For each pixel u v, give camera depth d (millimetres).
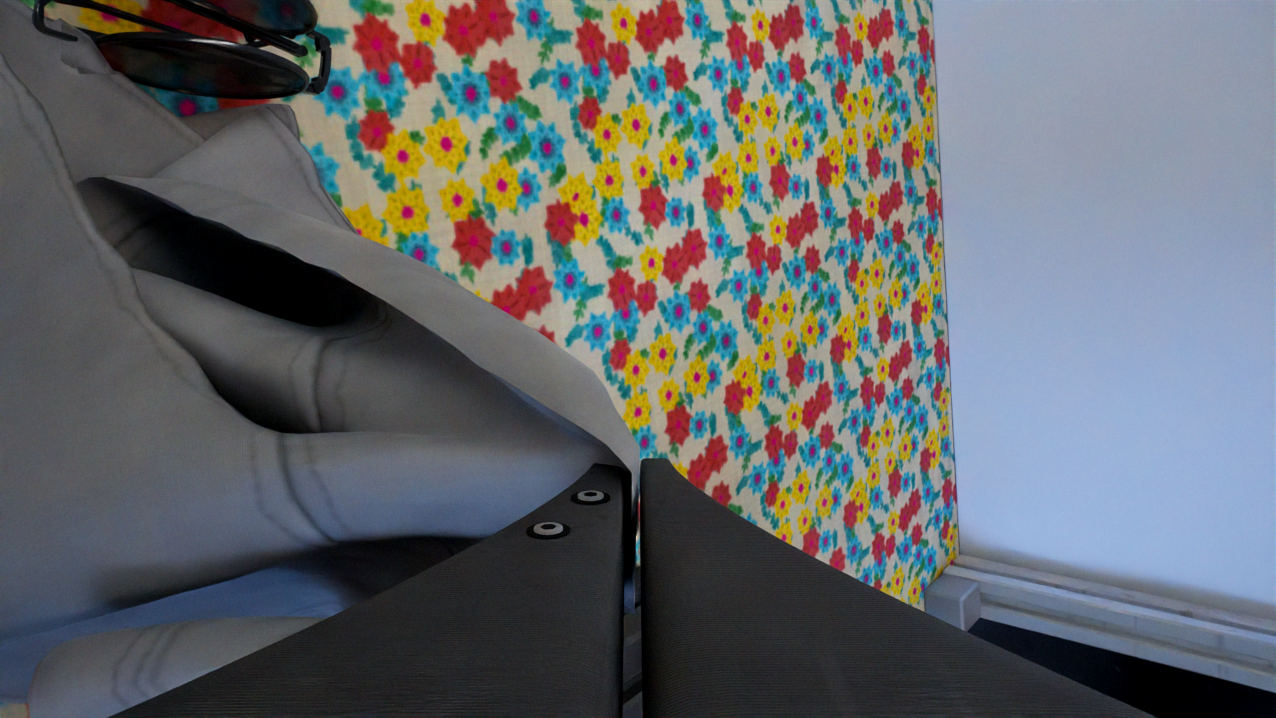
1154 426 570
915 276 603
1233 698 1726
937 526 648
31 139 208
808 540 523
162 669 139
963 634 75
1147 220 546
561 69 367
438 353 157
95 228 196
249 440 151
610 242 393
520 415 136
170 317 182
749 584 84
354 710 63
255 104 278
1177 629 560
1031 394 615
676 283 426
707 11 432
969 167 607
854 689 66
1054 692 65
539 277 364
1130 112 539
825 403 529
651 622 79
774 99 476
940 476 647
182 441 155
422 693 65
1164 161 534
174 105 261
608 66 386
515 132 352
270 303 254
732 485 467
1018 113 580
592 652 72
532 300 362
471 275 340
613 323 397
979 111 595
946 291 638
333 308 264
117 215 215
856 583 84
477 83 338
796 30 487
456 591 82
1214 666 552
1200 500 563
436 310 146
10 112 209
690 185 430
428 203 325
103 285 187
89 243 194
